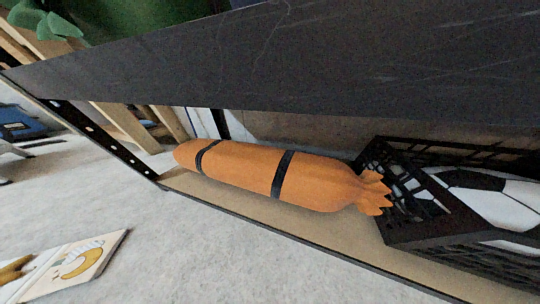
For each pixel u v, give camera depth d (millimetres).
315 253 288
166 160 676
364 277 251
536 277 158
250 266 267
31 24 132
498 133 330
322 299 225
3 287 230
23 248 298
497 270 178
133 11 121
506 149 308
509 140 332
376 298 226
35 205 411
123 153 345
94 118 761
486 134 340
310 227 277
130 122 597
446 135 372
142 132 652
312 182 242
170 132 813
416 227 198
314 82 50
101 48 77
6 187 488
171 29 55
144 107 738
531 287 176
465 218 148
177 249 296
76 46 436
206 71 63
